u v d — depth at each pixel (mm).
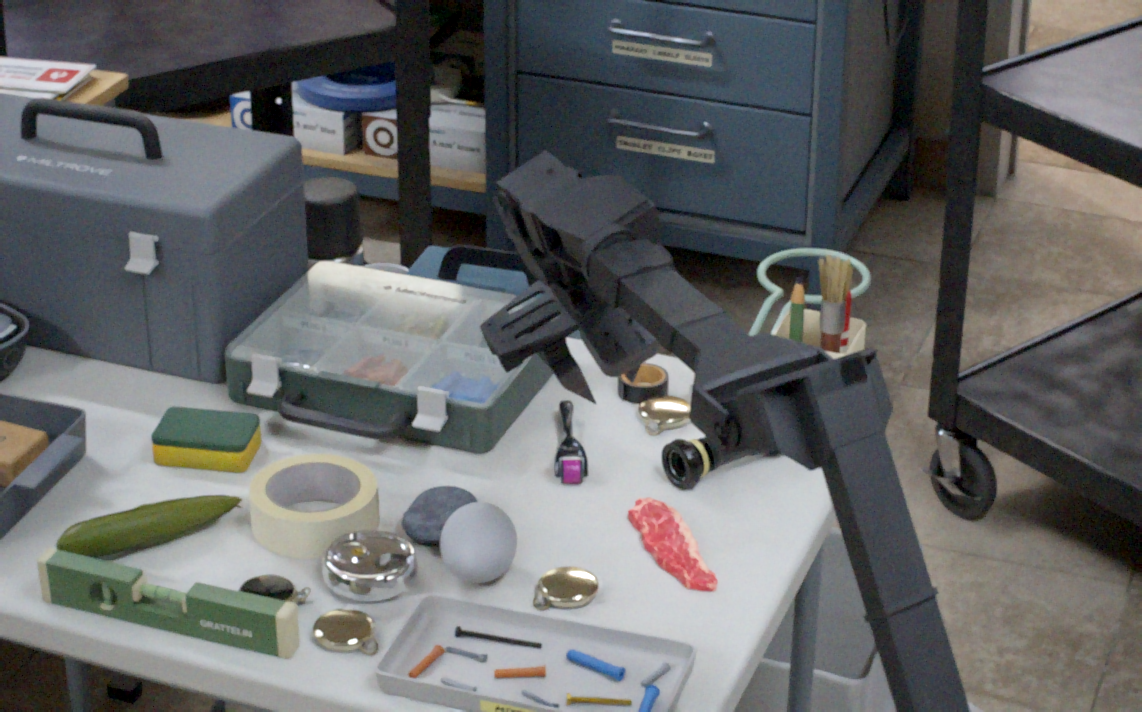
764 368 1455
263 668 1766
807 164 3678
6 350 2135
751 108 3673
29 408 2052
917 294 3925
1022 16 4234
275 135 2233
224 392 2154
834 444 1372
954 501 3301
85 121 2269
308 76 3115
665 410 2101
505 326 1707
